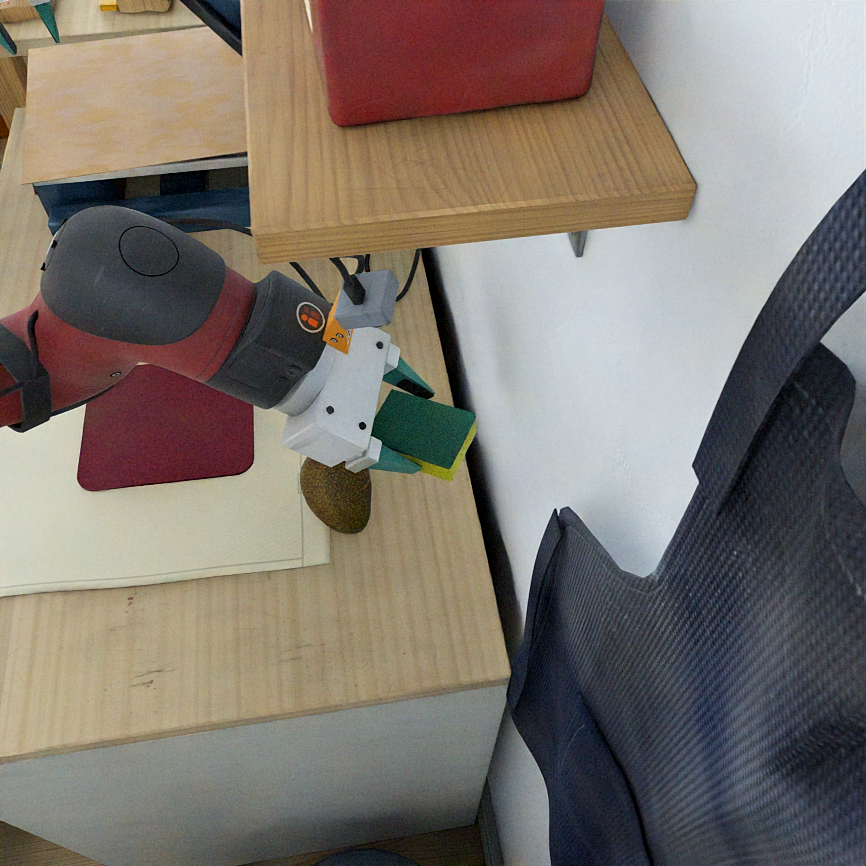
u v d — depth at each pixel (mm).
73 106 1067
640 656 394
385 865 1179
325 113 338
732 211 290
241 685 765
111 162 1001
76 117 1053
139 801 932
